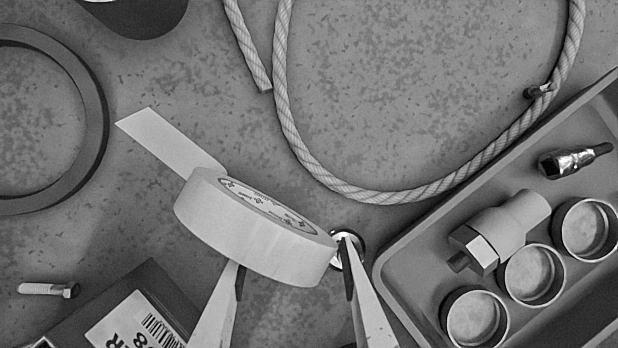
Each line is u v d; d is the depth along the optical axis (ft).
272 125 0.719
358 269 0.488
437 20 0.740
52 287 0.673
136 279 0.604
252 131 0.716
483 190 0.752
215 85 0.707
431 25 0.740
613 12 0.772
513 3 0.753
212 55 0.705
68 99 0.685
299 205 0.728
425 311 0.750
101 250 0.698
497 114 0.757
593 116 0.768
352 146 0.733
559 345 0.711
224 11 0.705
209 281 0.717
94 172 0.692
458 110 0.750
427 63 0.741
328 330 0.740
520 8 0.754
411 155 0.744
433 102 0.745
